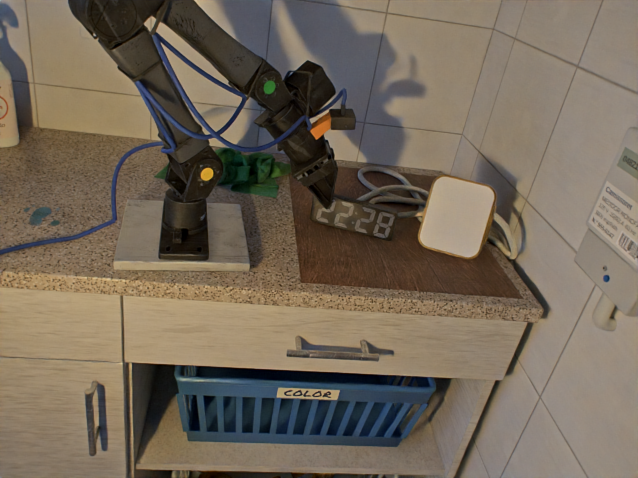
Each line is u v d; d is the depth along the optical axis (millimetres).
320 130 907
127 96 1205
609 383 748
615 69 792
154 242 842
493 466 1037
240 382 993
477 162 1223
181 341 862
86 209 931
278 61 1195
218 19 1141
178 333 854
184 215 843
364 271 888
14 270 755
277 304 819
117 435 956
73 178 1025
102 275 775
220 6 1129
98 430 933
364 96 1251
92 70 1171
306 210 1052
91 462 985
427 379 1081
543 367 904
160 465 1050
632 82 755
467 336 910
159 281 783
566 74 912
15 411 907
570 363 835
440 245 978
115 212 859
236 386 1006
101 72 1174
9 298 794
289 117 875
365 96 1252
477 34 1203
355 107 1263
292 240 944
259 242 921
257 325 859
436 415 1209
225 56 754
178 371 991
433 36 1197
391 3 1155
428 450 1173
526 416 941
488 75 1206
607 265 700
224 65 761
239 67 775
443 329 898
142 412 1083
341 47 1192
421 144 1324
